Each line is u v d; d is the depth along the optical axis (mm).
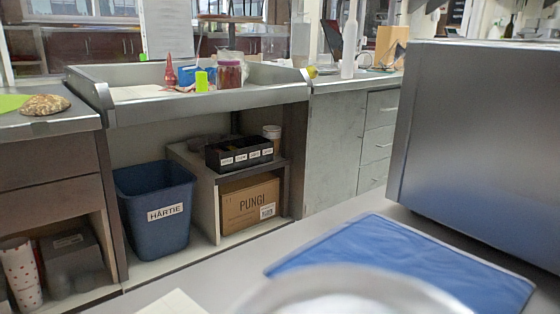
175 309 267
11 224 921
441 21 4647
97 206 1053
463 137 334
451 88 334
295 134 1486
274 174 1669
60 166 957
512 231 316
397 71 1843
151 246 1274
